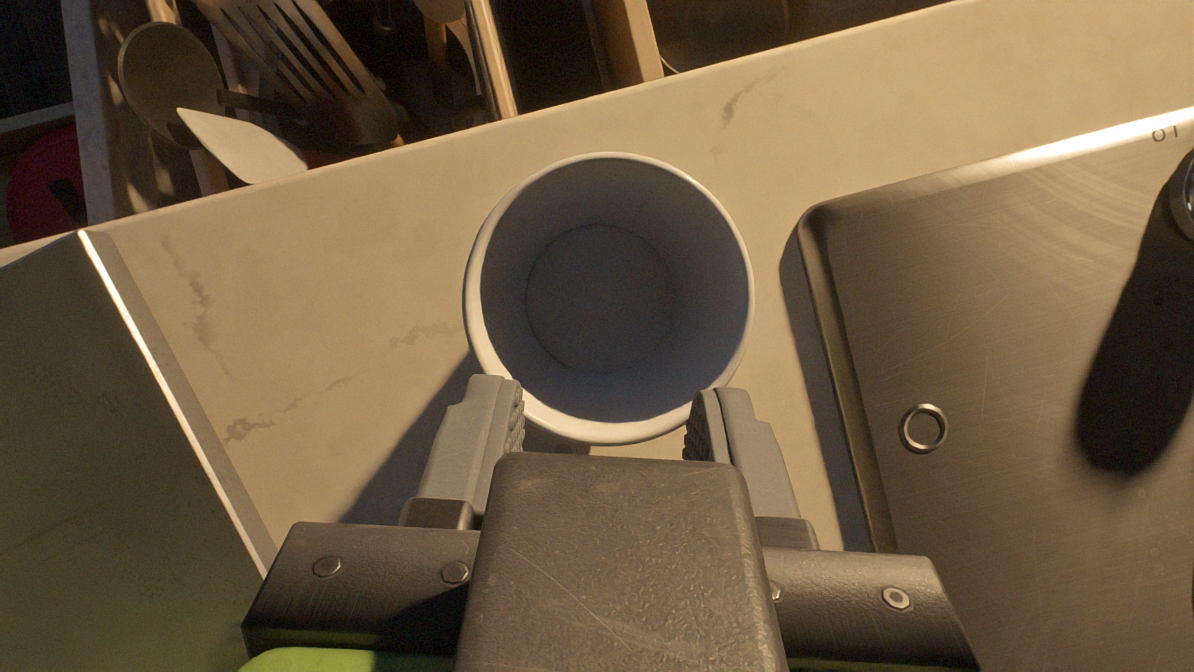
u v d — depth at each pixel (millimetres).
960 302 291
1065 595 297
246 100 491
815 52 293
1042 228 289
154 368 280
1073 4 292
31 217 924
